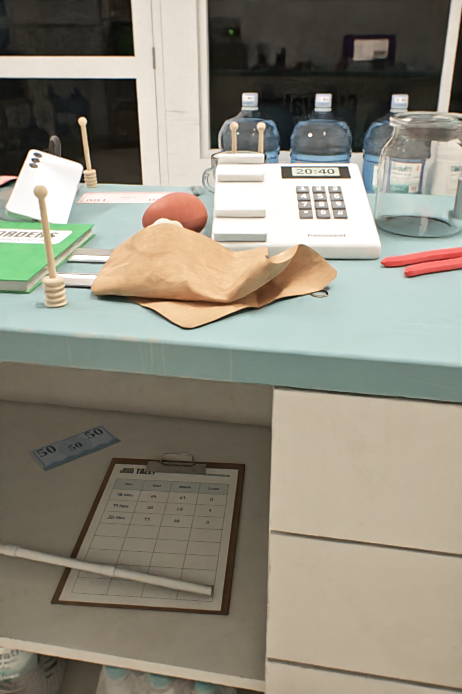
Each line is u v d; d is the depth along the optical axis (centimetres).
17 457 112.4
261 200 78.6
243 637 78.4
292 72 292.0
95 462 111.0
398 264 69.7
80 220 88.4
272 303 60.5
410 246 76.9
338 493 56.7
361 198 78.8
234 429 120.2
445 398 50.6
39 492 103.7
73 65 303.5
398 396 51.4
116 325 56.0
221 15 287.5
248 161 85.8
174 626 79.9
